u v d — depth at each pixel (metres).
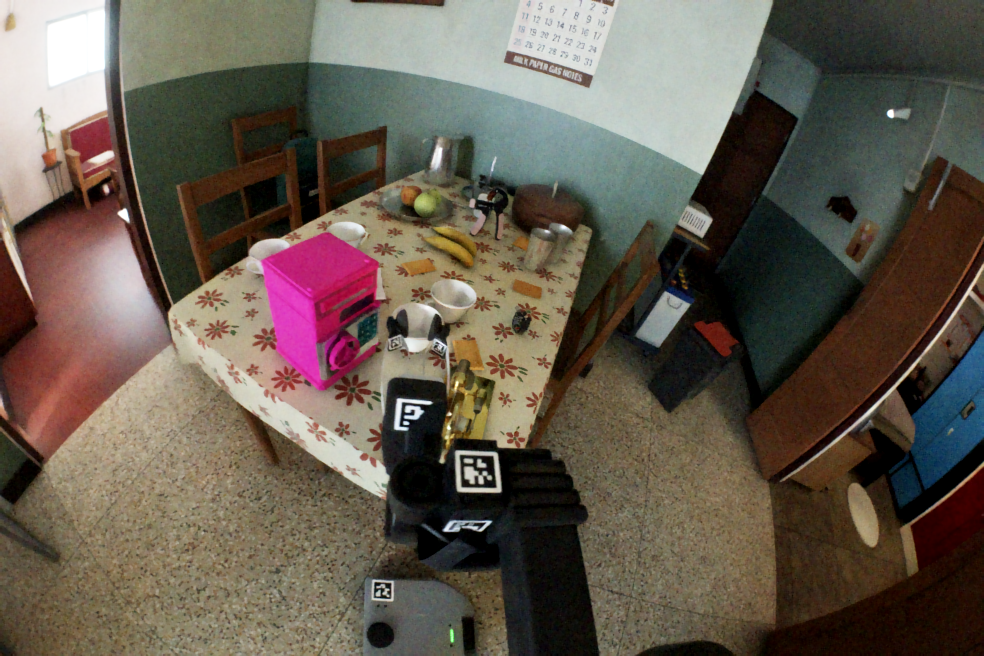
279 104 1.312
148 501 0.828
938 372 1.517
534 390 0.642
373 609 0.736
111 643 0.415
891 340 0.852
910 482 1.295
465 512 0.202
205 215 1.248
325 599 0.828
